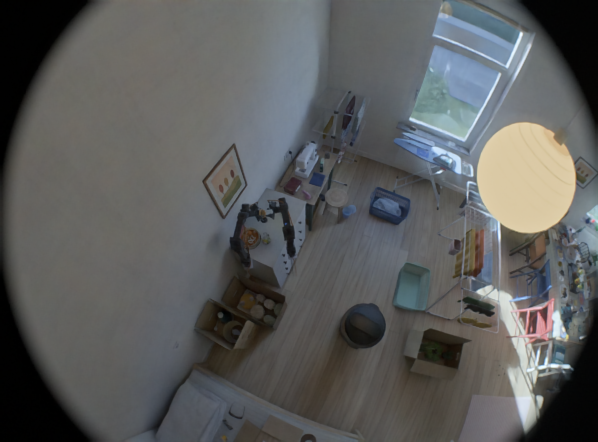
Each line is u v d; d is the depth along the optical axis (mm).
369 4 1963
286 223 1742
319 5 1886
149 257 1199
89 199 729
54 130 479
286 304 2629
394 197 3390
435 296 2772
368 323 2109
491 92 2195
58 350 612
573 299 1809
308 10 1751
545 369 1951
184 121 1118
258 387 2258
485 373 2153
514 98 1977
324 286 2892
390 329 2590
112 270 943
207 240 1772
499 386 2012
